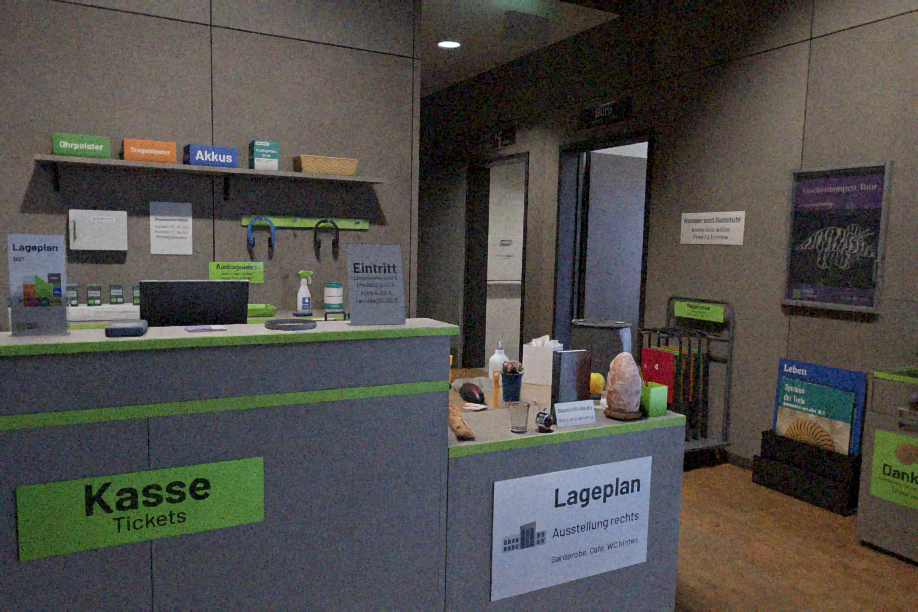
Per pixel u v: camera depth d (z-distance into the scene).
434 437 1.867
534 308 6.110
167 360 1.528
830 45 3.608
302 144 4.021
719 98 4.253
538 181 6.000
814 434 3.660
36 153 3.411
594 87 5.300
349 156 4.161
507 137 6.417
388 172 4.289
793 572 2.837
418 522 1.871
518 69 6.229
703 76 4.358
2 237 3.381
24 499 1.421
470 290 7.169
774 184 3.927
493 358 2.705
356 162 3.963
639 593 2.296
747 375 4.127
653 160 4.766
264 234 3.973
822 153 3.664
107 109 3.536
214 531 1.615
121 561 1.526
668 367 4.144
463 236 7.109
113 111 3.550
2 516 1.410
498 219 8.510
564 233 5.764
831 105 3.612
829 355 3.661
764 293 4.006
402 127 4.302
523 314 6.260
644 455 2.242
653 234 4.786
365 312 1.763
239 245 3.913
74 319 3.278
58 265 1.447
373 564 1.820
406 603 1.879
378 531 1.817
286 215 4.021
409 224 4.392
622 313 6.139
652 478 2.269
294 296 4.092
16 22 3.318
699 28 4.376
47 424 1.431
